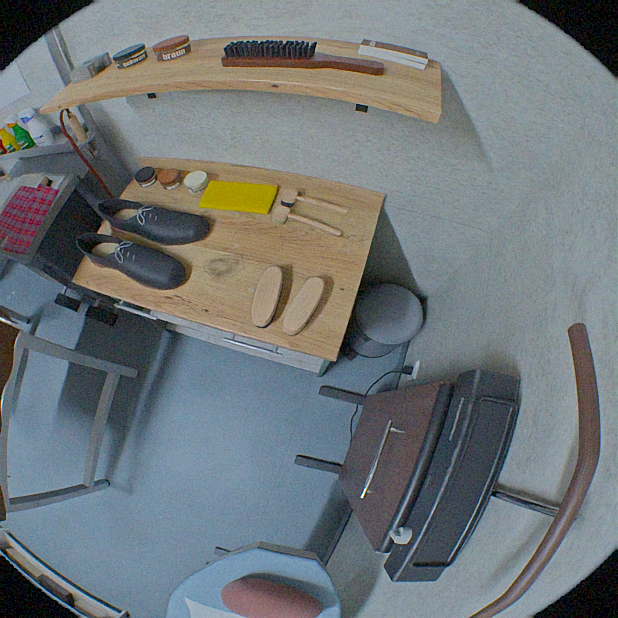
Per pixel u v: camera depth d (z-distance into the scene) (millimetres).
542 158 483
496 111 430
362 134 629
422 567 348
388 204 856
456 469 404
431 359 1064
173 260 757
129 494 1299
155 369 1507
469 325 827
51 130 696
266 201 836
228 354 1535
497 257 743
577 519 164
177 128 719
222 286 781
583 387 210
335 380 1503
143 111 652
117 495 1290
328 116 599
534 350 479
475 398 452
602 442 229
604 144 275
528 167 530
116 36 350
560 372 382
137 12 281
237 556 501
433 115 314
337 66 328
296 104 582
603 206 315
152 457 1373
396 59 346
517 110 400
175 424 1429
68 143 654
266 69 334
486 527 369
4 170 1004
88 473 1126
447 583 341
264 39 380
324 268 796
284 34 386
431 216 844
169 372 1505
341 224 834
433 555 366
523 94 354
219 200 837
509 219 701
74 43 323
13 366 655
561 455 300
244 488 1343
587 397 200
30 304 1605
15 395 1421
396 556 404
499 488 405
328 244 816
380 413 981
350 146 678
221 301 770
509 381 459
